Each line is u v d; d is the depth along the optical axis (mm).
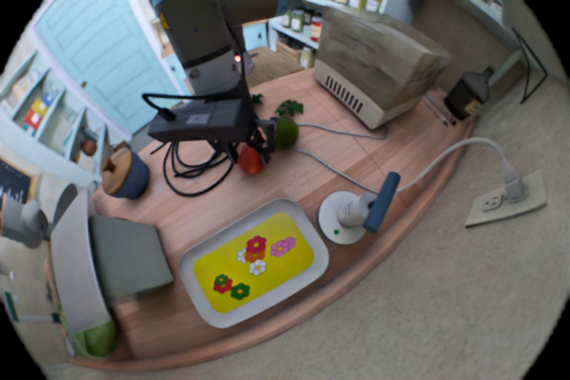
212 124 118
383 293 152
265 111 404
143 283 177
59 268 79
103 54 582
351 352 95
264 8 139
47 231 149
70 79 433
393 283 156
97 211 302
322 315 189
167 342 205
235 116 117
